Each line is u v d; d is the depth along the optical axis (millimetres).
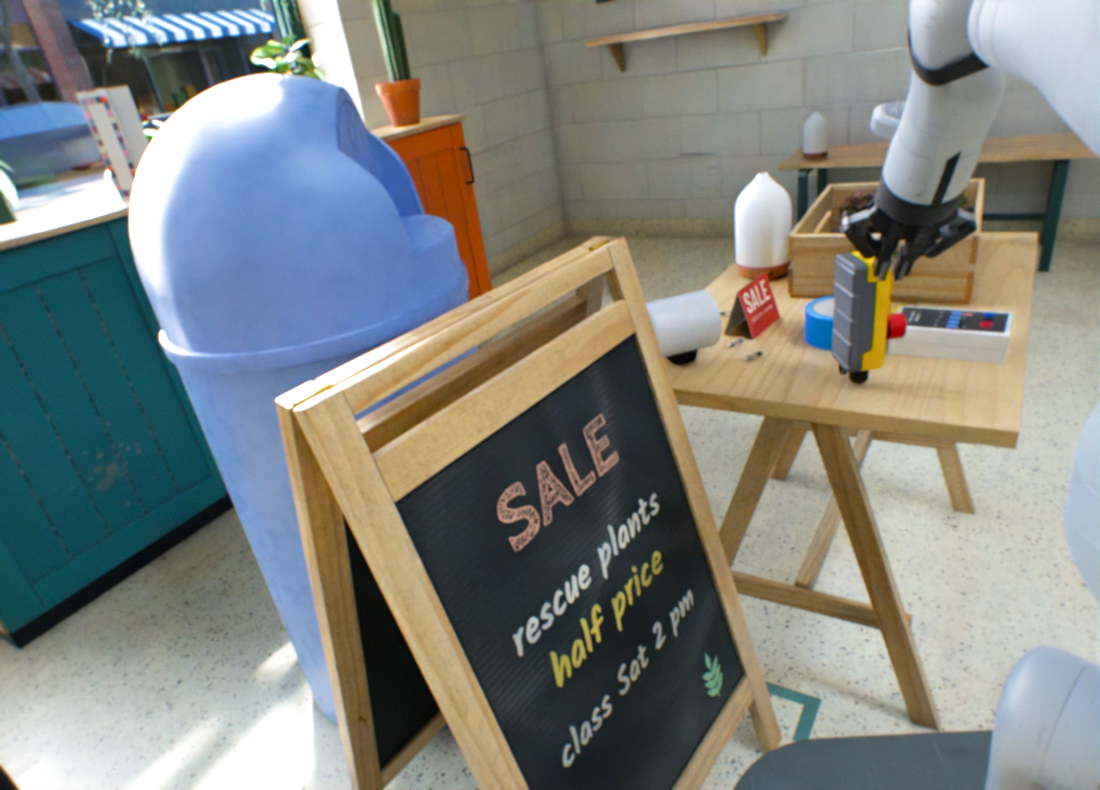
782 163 3100
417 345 697
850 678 1273
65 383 1624
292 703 1405
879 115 697
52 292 1577
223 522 2025
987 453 1802
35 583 1624
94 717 1446
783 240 1320
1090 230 2984
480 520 743
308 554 735
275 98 925
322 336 947
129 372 1741
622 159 3901
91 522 1714
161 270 931
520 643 775
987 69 583
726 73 3428
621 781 888
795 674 1298
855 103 3210
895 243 752
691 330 1025
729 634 1087
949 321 989
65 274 1594
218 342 949
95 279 1648
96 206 1750
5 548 1562
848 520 1065
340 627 813
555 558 821
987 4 451
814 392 953
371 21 2855
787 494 1772
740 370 1041
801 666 1312
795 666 1314
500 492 765
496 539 758
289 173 887
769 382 996
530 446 800
